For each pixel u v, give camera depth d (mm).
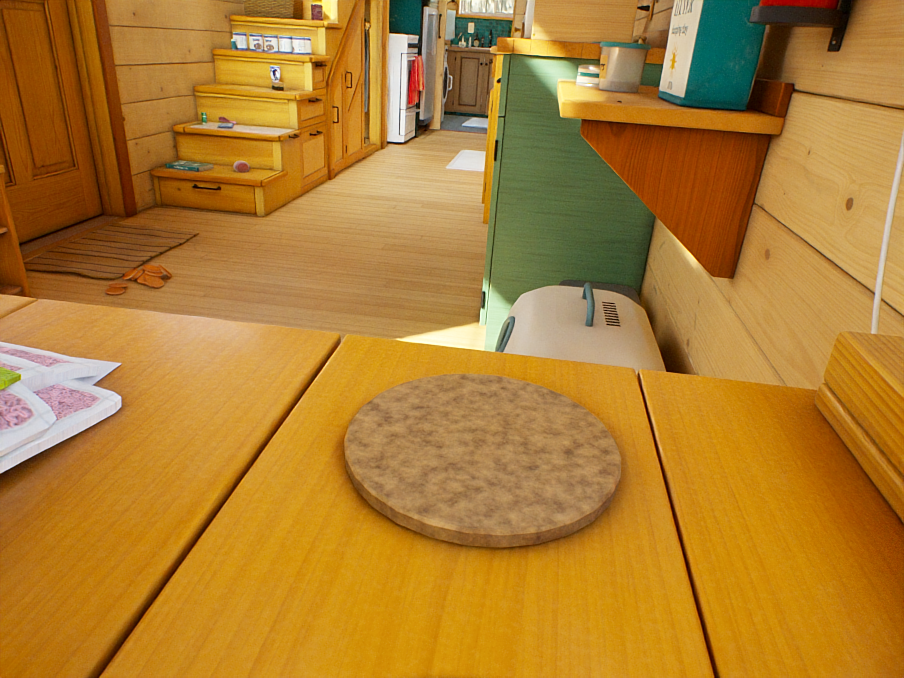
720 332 1077
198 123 3569
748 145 953
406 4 5837
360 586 167
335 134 4301
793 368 777
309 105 3771
